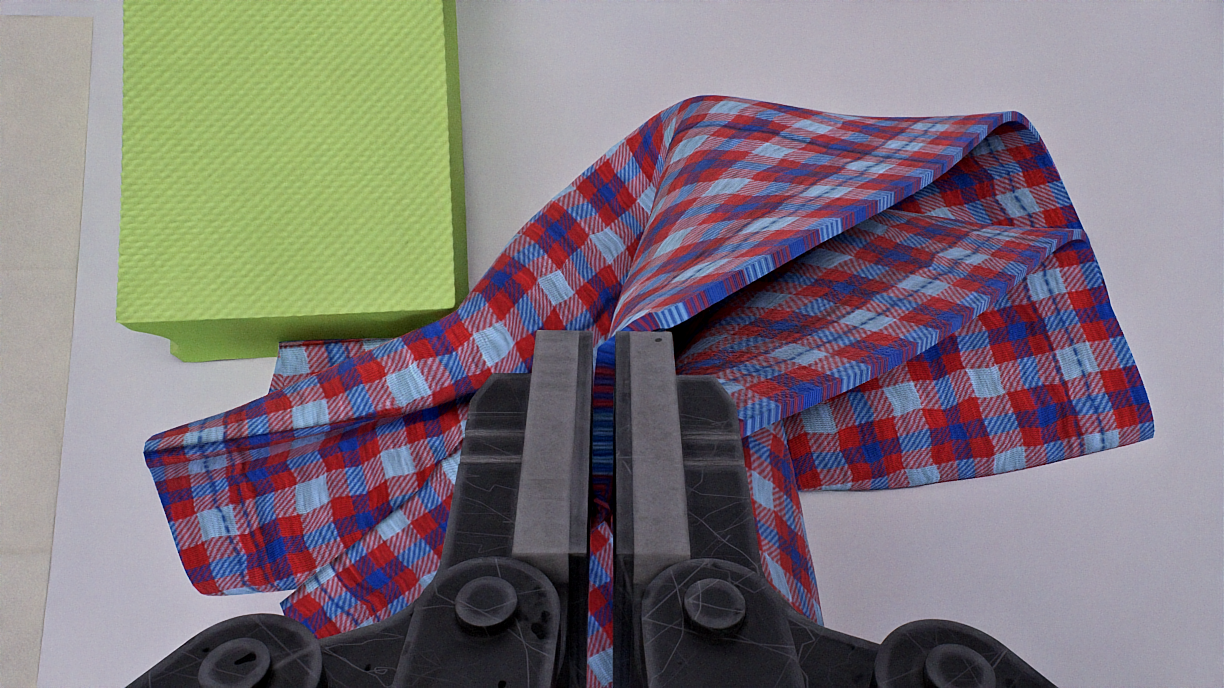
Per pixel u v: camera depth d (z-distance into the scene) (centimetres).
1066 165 29.4
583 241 25.8
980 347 26.0
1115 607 26.8
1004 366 25.8
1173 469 27.6
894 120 25.1
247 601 26.0
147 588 26.0
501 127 29.0
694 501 10.0
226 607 26.0
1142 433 25.5
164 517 26.4
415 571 24.9
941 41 30.1
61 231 27.9
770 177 20.3
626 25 29.8
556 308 24.7
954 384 25.8
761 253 15.5
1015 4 30.4
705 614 8.1
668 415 10.5
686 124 24.3
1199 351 28.3
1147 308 28.5
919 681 7.9
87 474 26.6
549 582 8.5
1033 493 27.3
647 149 26.9
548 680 7.8
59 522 26.3
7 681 25.5
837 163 21.0
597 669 25.5
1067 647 26.5
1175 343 28.4
